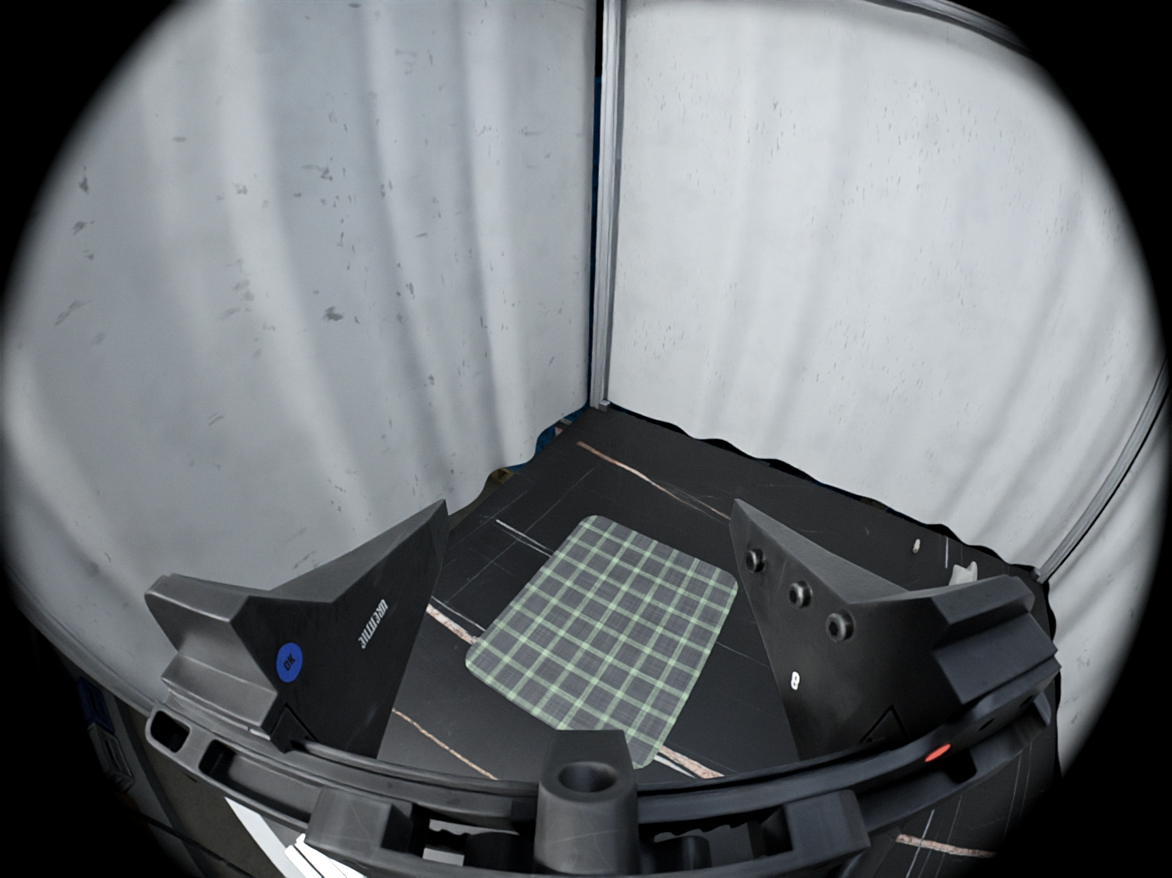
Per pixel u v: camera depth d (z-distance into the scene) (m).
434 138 0.397
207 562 0.315
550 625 0.530
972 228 0.401
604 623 0.534
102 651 0.198
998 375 0.467
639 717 0.430
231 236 0.259
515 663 0.484
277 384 0.353
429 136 0.388
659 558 0.621
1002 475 0.518
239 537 0.351
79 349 0.166
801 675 0.080
